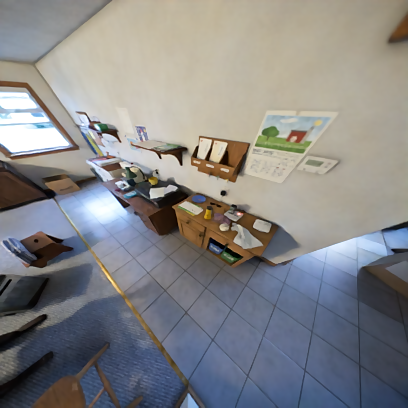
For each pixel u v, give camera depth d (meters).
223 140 0.829
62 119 2.286
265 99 0.582
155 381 0.874
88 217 2.141
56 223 2.028
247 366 0.927
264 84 0.552
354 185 0.595
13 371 0.903
